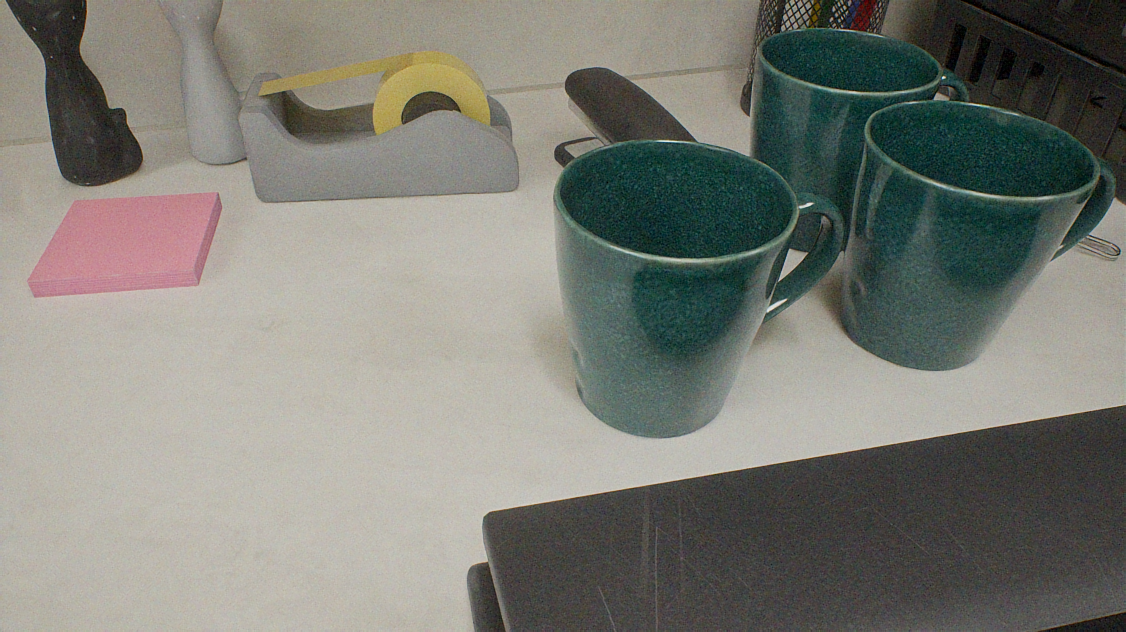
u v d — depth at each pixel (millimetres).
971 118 358
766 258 267
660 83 608
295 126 484
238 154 497
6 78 494
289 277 408
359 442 321
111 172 473
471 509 296
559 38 579
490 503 299
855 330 370
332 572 275
